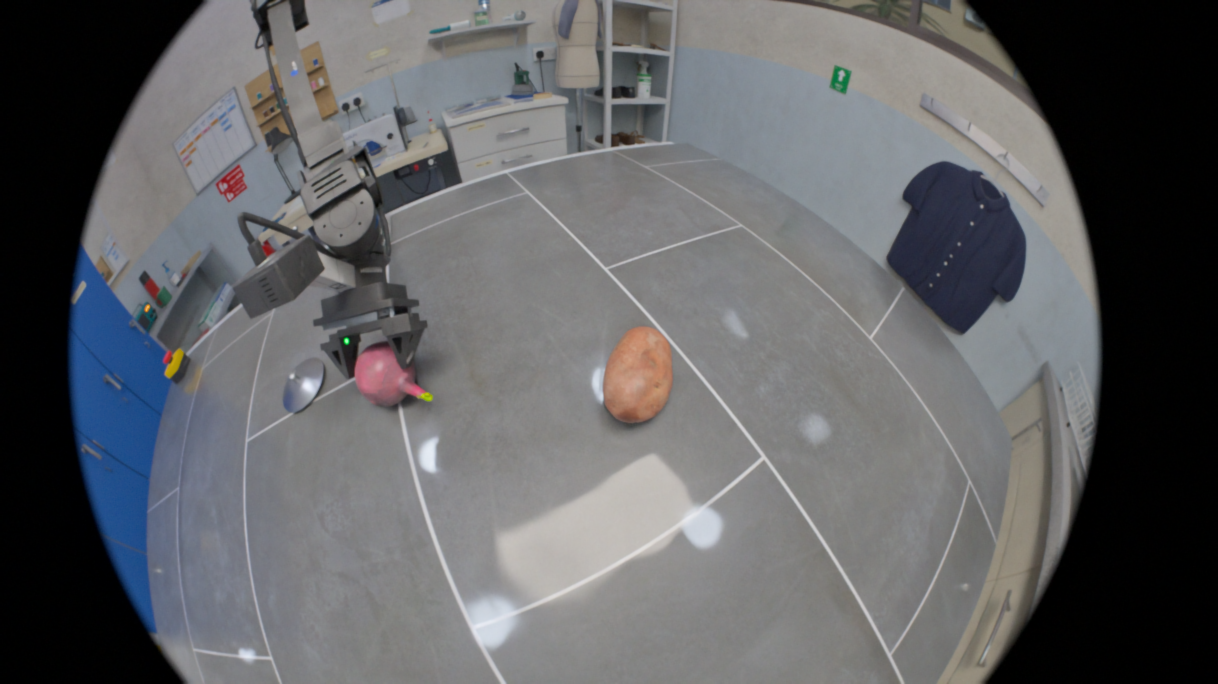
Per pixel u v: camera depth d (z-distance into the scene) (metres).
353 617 0.166
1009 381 0.355
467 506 0.247
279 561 0.179
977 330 0.494
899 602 0.135
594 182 0.617
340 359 0.266
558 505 0.249
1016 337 0.309
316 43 0.589
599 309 0.384
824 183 0.988
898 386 0.296
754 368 0.326
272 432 0.276
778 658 0.144
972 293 0.472
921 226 0.612
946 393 0.276
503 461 0.273
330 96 0.885
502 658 0.165
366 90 0.994
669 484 0.257
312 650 0.127
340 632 0.151
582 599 0.200
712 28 0.954
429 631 0.173
